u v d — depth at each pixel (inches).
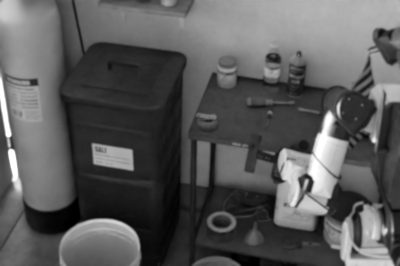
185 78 116.33
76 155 109.54
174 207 123.73
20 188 136.47
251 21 107.54
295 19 105.63
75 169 111.79
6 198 134.12
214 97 108.51
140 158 106.78
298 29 106.48
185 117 120.93
